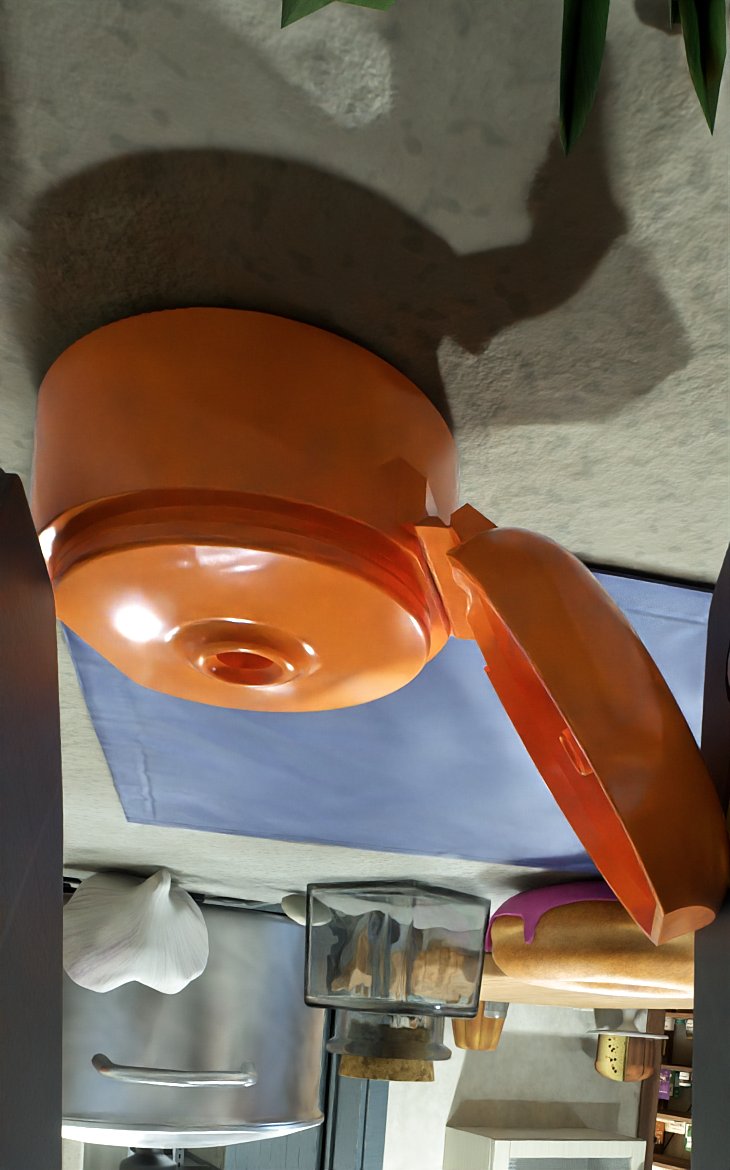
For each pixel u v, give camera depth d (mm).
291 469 79
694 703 162
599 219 68
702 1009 94
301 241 72
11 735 80
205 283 76
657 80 58
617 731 71
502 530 79
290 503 80
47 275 77
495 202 67
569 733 89
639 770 72
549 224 68
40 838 87
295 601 88
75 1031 552
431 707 174
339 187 67
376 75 59
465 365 84
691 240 69
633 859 106
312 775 230
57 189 69
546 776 110
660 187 65
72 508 82
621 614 74
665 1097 5989
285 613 90
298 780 236
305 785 241
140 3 55
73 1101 553
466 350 82
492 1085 3367
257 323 79
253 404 78
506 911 375
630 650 72
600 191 65
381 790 241
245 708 116
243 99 61
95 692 179
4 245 74
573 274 73
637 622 132
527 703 107
